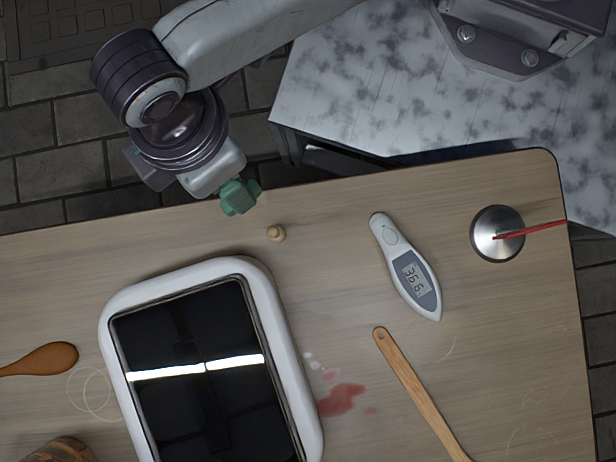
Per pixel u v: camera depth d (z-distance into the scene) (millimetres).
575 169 1194
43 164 1785
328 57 1206
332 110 1204
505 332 1009
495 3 1012
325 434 1010
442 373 1009
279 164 1773
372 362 1011
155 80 498
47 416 1018
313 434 924
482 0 1018
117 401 1017
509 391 1007
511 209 1008
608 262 1756
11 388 1020
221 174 613
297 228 1018
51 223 1782
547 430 1004
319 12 559
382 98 1203
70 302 1021
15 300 1023
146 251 1021
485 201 1014
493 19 1074
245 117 1779
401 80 1203
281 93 1206
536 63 1152
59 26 1792
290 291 1016
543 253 1011
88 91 1790
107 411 1016
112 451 1015
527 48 1155
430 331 1011
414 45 1204
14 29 1794
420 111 1201
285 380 926
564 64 1199
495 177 1014
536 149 1014
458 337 1010
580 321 1007
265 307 929
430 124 1200
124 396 929
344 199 1018
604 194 1192
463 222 1014
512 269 1011
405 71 1203
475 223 1007
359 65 1205
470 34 1148
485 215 1006
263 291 929
